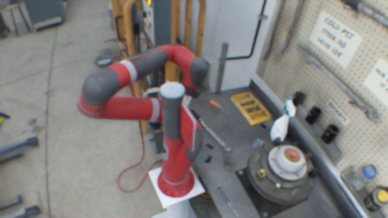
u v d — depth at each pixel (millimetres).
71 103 2503
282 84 1282
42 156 2053
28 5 2998
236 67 1718
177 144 896
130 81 719
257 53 1421
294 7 968
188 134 778
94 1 4592
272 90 1386
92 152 2165
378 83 751
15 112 2325
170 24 1169
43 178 1928
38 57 3020
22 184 1855
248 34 1426
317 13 869
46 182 1912
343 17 765
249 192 1104
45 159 2041
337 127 1013
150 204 1963
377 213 906
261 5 1198
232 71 1794
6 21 3938
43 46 3224
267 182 955
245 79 1664
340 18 780
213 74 2129
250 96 1506
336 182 1172
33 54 3067
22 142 1971
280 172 925
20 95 2496
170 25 1174
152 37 1230
